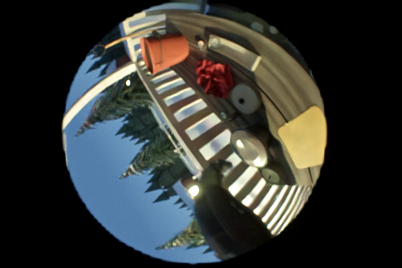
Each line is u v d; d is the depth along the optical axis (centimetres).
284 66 12.3
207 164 43.3
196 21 20.3
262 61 16.4
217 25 17.3
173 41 28.6
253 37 13.4
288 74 12.6
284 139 21.8
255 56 16.9
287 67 11.8
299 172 18.5
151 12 31.5
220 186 7.3
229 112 39.5
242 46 17.1
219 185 7.4
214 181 8.0
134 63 67.9
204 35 23.7
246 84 23.2
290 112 17.0
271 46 11.6
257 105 23.4
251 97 23.5
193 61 38.2
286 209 35.6
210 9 47.2
